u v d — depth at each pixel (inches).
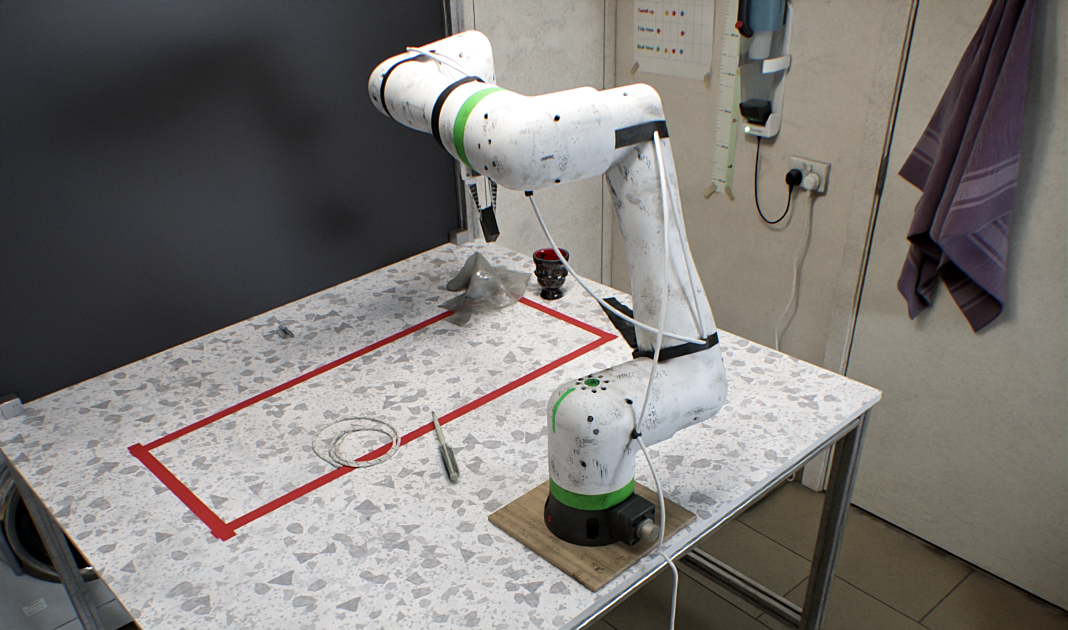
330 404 70.91
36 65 64.36
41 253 69.79
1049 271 80.52
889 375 97.72
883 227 91.09
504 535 56.63
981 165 75.56
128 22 67.24
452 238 96.55
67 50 65.28
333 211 85.95
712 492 59.06
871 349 98.11
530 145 47.05
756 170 98.37
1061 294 80.54
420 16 83.65
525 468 62.40
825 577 78.06
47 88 65.42
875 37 83.65
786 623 84.33
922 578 98.59
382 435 66.83
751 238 104.17
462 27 85.40
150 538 58.35
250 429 68.54
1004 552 95.82
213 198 77.35
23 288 69.95
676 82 103.21
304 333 81.39
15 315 70.37
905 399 97.42
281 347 79.38
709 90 100.20
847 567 100.64
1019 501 92.04
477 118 49.13
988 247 80.35
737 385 69.91
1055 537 90.63
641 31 103.91
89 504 61.78
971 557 99.25
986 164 75.40
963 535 98.87
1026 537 93.11
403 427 67.57
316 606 52.32
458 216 96.71
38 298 71.01
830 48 87.43
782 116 94.53
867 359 99.03
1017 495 91.93
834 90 88.90
